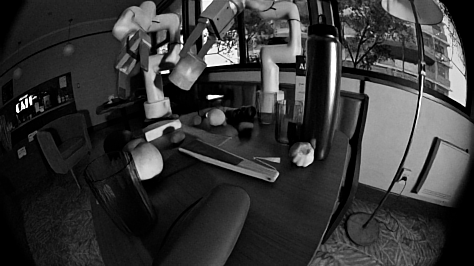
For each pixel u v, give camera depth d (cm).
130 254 11.5
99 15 187.2
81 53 204.7
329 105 24.2
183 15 165.0
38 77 122.7
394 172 66.1
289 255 12.3
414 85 48.1
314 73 23.8
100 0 136.6
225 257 11.0
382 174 74.1
